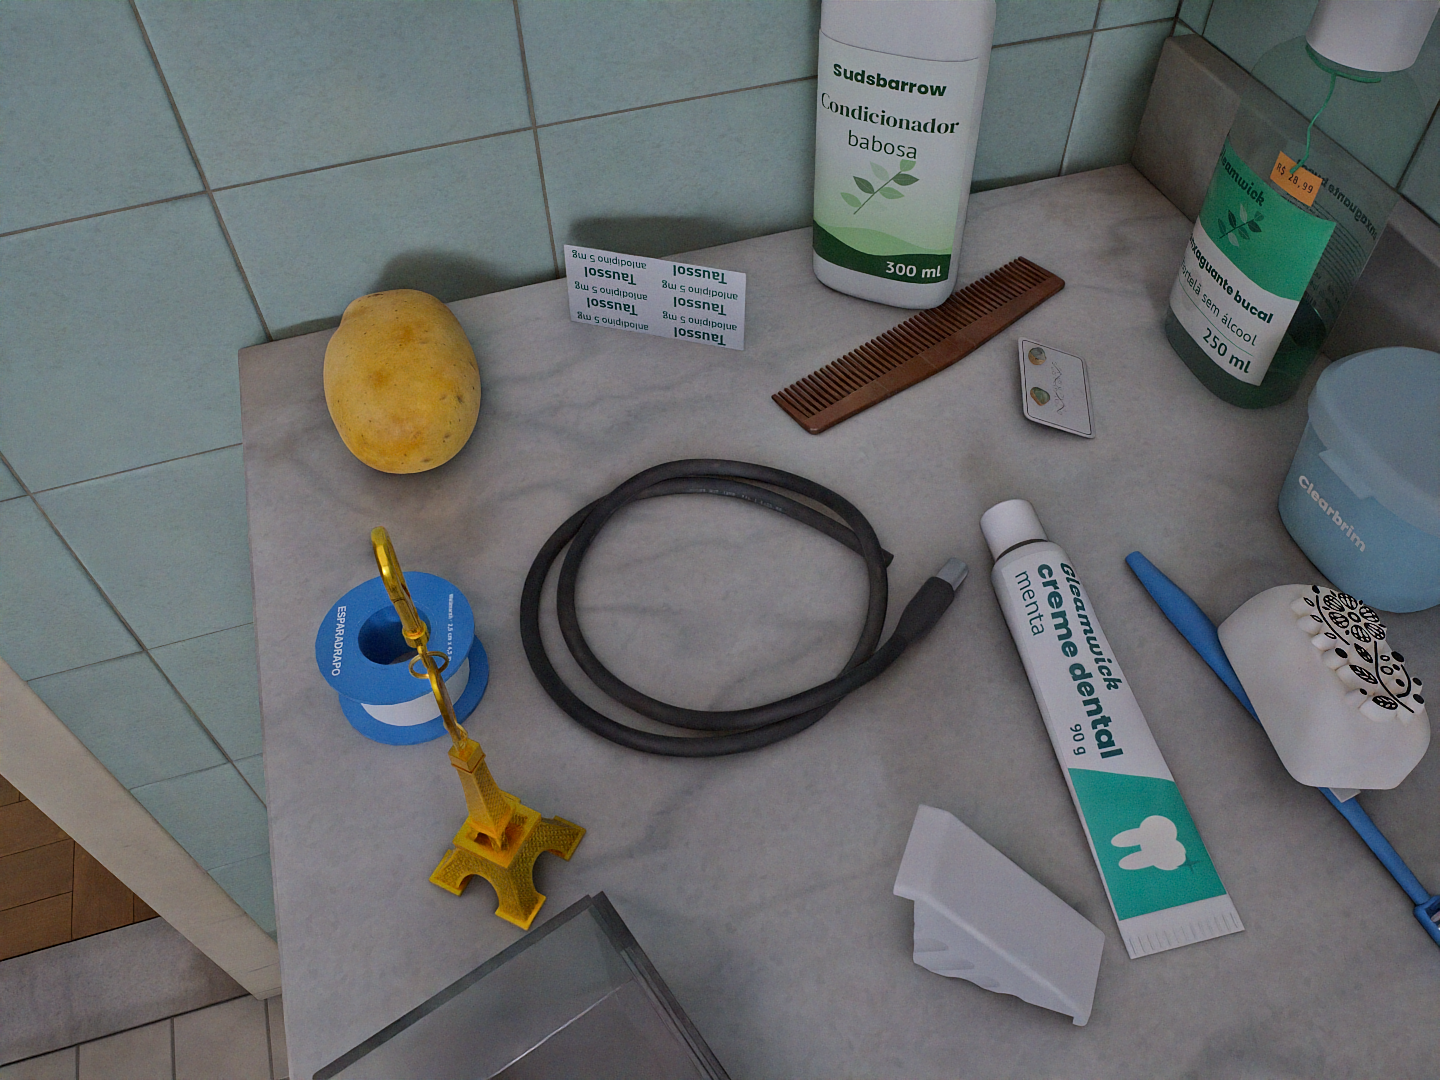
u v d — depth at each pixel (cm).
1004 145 61.0
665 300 51.2
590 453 47.9
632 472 47.1
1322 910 34.5
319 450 48.3
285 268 52.7
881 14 42.9
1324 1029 32.2
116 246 49.0
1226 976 33.3
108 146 45.6
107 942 117.6
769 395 50.0
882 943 34.2
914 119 45.6
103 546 61.9
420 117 49.3
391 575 23.3
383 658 40.6
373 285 55.0
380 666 37.4
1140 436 48.1
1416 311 45.5
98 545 61.7
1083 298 54.2
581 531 43.9
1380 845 35.3
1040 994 31.7
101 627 66.6
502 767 38.3
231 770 82.0
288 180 49.5
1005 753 38.4
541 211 54.9
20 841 125.6
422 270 55.3
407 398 43.8
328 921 34.8
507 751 38.7
